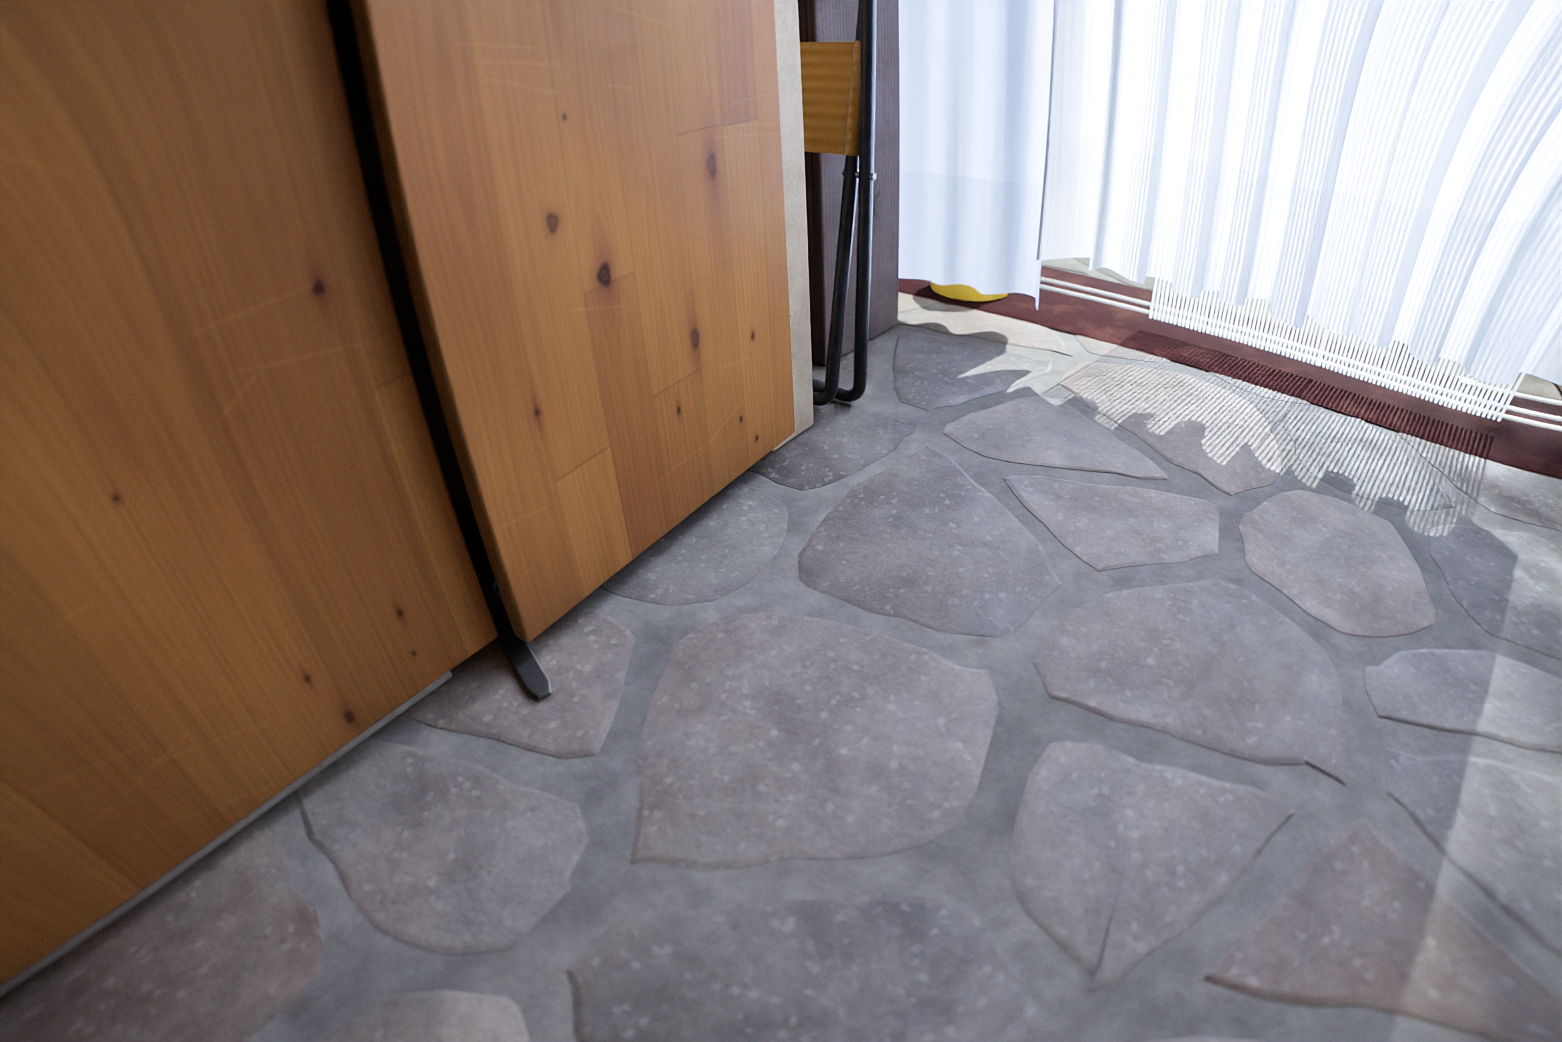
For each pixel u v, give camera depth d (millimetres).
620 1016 374
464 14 378
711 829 477
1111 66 835
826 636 619
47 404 296
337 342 415
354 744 529
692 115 561
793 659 600
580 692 578
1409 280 734
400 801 493
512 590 557
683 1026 369
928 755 517
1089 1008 361
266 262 363
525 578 565
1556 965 349
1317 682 533
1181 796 467
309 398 411
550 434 545
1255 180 794
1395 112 664
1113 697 546
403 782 507
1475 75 615
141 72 284
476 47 393
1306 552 665
